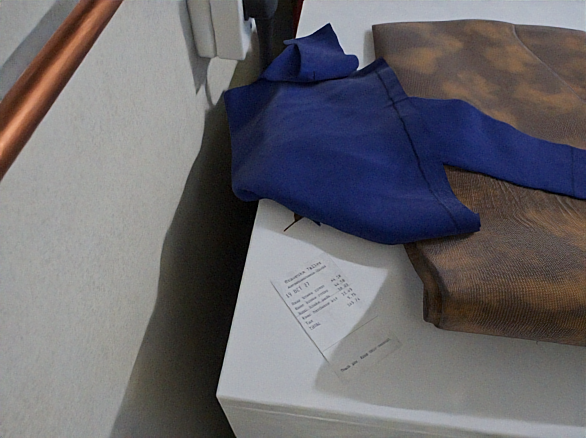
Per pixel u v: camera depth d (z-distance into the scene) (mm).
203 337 703
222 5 479
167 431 571
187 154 540
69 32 208
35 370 288
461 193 445
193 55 526
